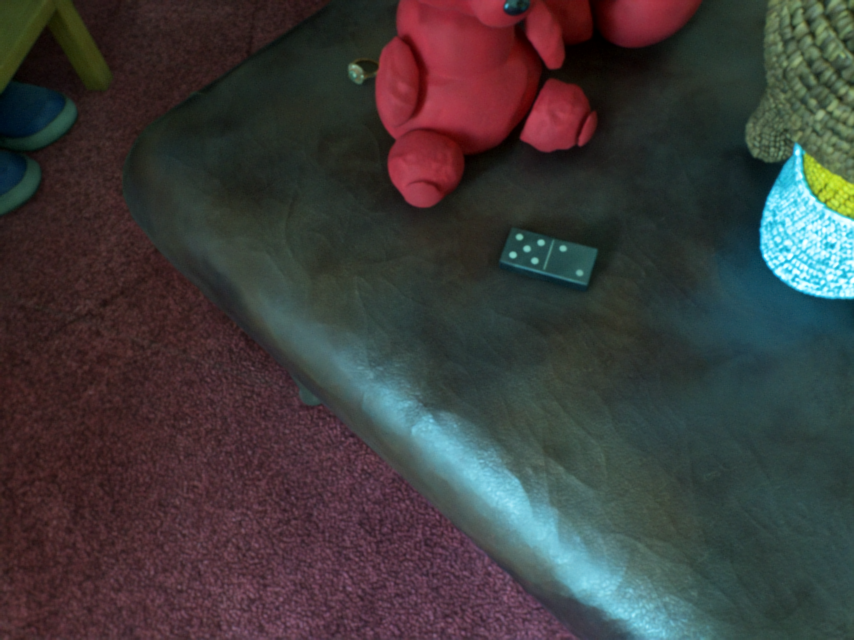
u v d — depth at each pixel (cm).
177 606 68.2
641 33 40.9
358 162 39.5
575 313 34.1
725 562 28.4
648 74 42.3
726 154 38.9
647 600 28.5
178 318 84.8
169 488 74.2
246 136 41.0
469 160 39.2
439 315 34.6
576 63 42.9
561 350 33.2
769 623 27.3
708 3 45.8
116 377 81.0
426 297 35.1
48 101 96.6
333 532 71.4
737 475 30.0
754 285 34.5
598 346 33.2
